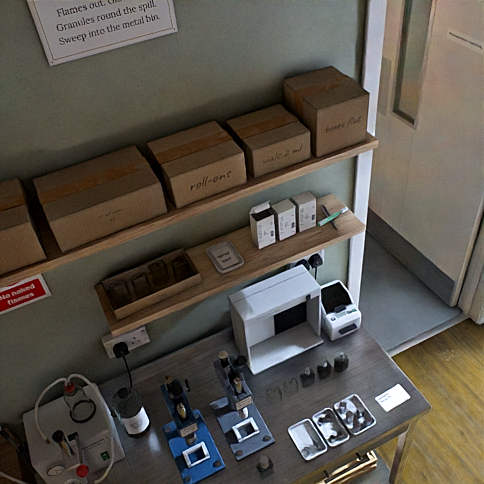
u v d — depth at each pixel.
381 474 2.368
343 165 1.834
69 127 1.320
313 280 1.891
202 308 1.959
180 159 1.341
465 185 2.712
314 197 1.692
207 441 1.795
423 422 2.732
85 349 1.817
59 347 1.757
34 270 1.254
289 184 1.774
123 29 1.228
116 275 1.619
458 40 2.395
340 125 1.427
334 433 1.790
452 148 2.693
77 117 1.313
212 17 1.312
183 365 2.036
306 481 1.818
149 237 1.645
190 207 1.358
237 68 1.428
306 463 1.729
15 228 1.179
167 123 1.434
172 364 2.022
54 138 1.320
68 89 1.262
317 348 2.041
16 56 1.169
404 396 1.868
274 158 1.408
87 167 1.349
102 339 1.804
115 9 1.194
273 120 1.453
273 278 1.914
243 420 1.839
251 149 1.365
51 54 1.191
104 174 1.320
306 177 1.790
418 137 2.893
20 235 1.195
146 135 1.428
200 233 1.729
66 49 1.199
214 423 1.855
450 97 2.572
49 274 1.562
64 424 1.663
